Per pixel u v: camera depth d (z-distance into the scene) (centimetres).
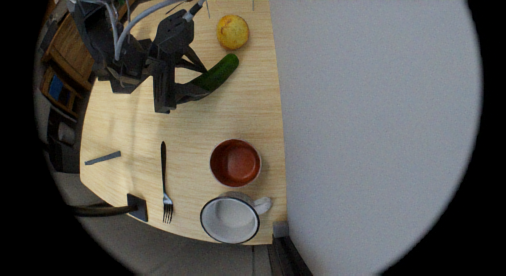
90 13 9.6
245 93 35.5
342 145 9.5
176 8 52.0
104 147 25.9
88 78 107.7
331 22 10.9
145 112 32.1
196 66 31.6
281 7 30.6
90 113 29.8
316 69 14.8
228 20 34.0
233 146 29.5
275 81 37.2
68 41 65.3
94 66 32.2
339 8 9.4
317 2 13.0
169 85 22.5
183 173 26.4
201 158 28.3
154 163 26.6
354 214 6.1
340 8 9.3
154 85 23.0
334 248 6.2
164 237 42.4
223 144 24.7
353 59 8.5
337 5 9.6
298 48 20.7
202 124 31.8
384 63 5.8
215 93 35.3
